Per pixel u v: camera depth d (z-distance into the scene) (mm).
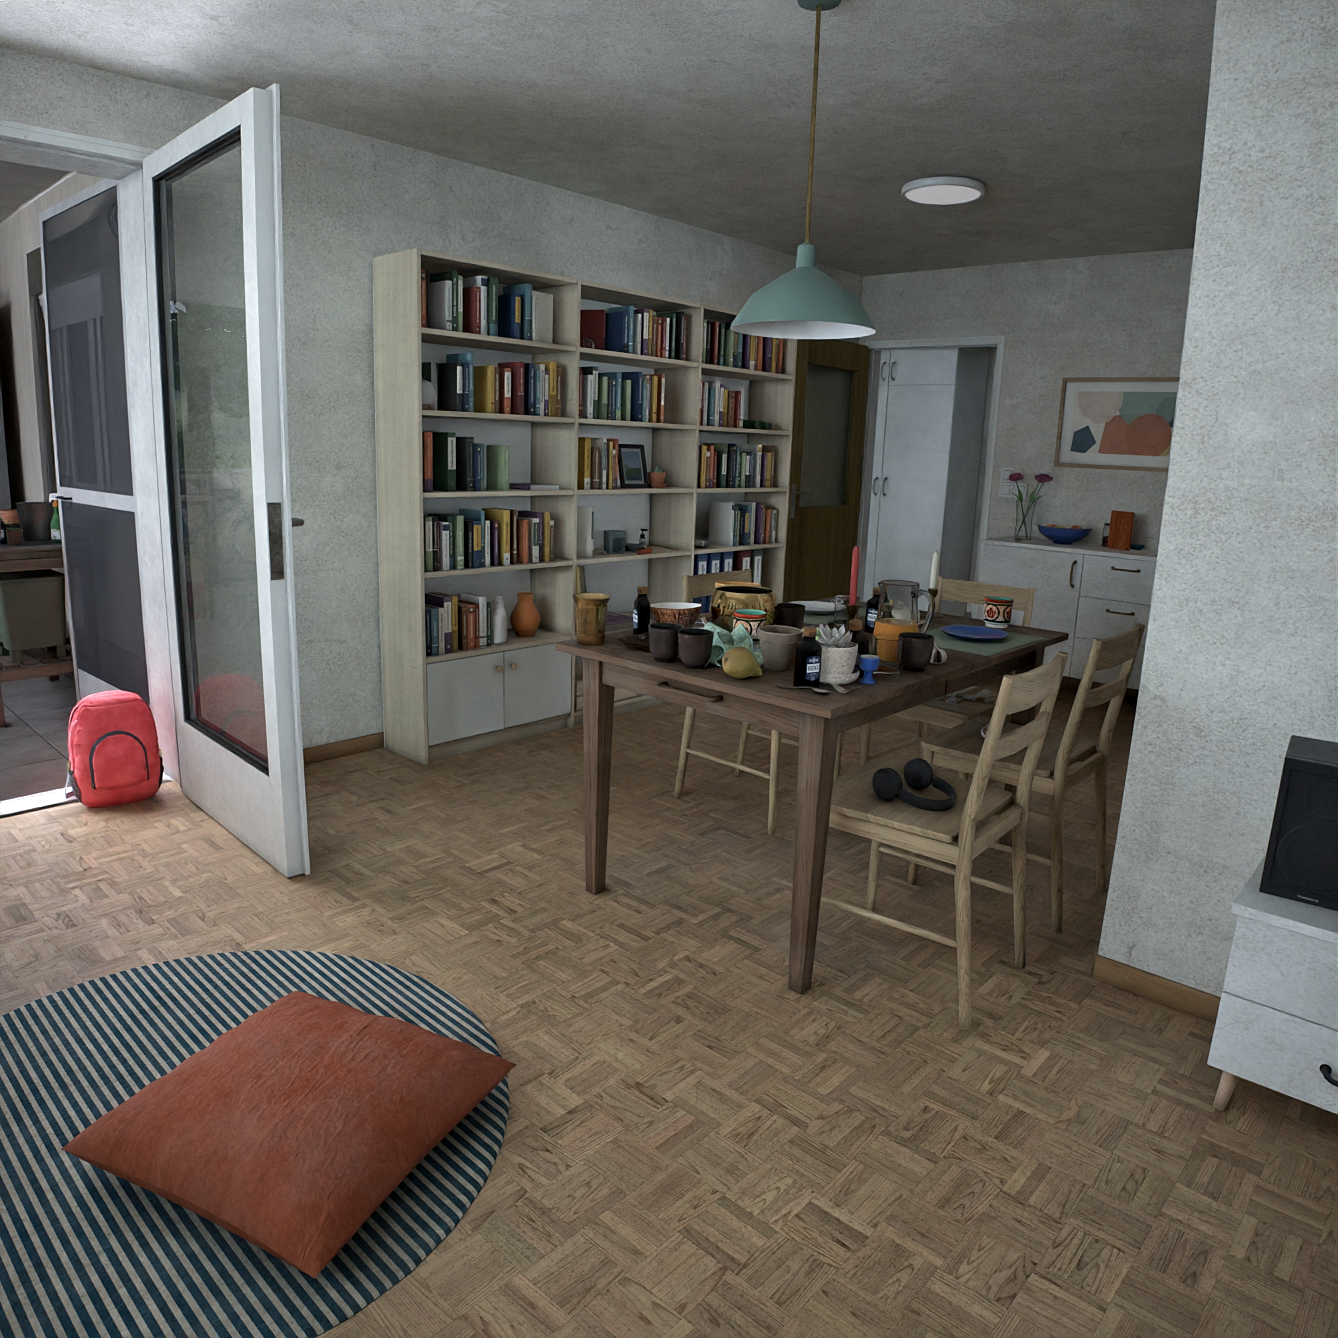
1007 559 5223
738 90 2971
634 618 2756
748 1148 1765
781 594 5440
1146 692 2220
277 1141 1519
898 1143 1786
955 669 2453
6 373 5156
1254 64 1877
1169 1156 1751
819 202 4305
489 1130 1780
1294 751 1788
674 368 4720
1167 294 4876
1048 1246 1540
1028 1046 2099
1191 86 2707
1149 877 2269
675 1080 1958
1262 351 1955
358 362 3664
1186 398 2072
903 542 7428
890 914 2710
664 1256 1510
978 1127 1833
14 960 2273
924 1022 2186
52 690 4718
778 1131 1814
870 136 3358
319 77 2923
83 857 2863
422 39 2632
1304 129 1837
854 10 2373
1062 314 5262
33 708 4395
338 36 2611
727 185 4085
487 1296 1420
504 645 4046
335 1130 1554
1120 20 2325
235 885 2736
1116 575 4834
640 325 4322
